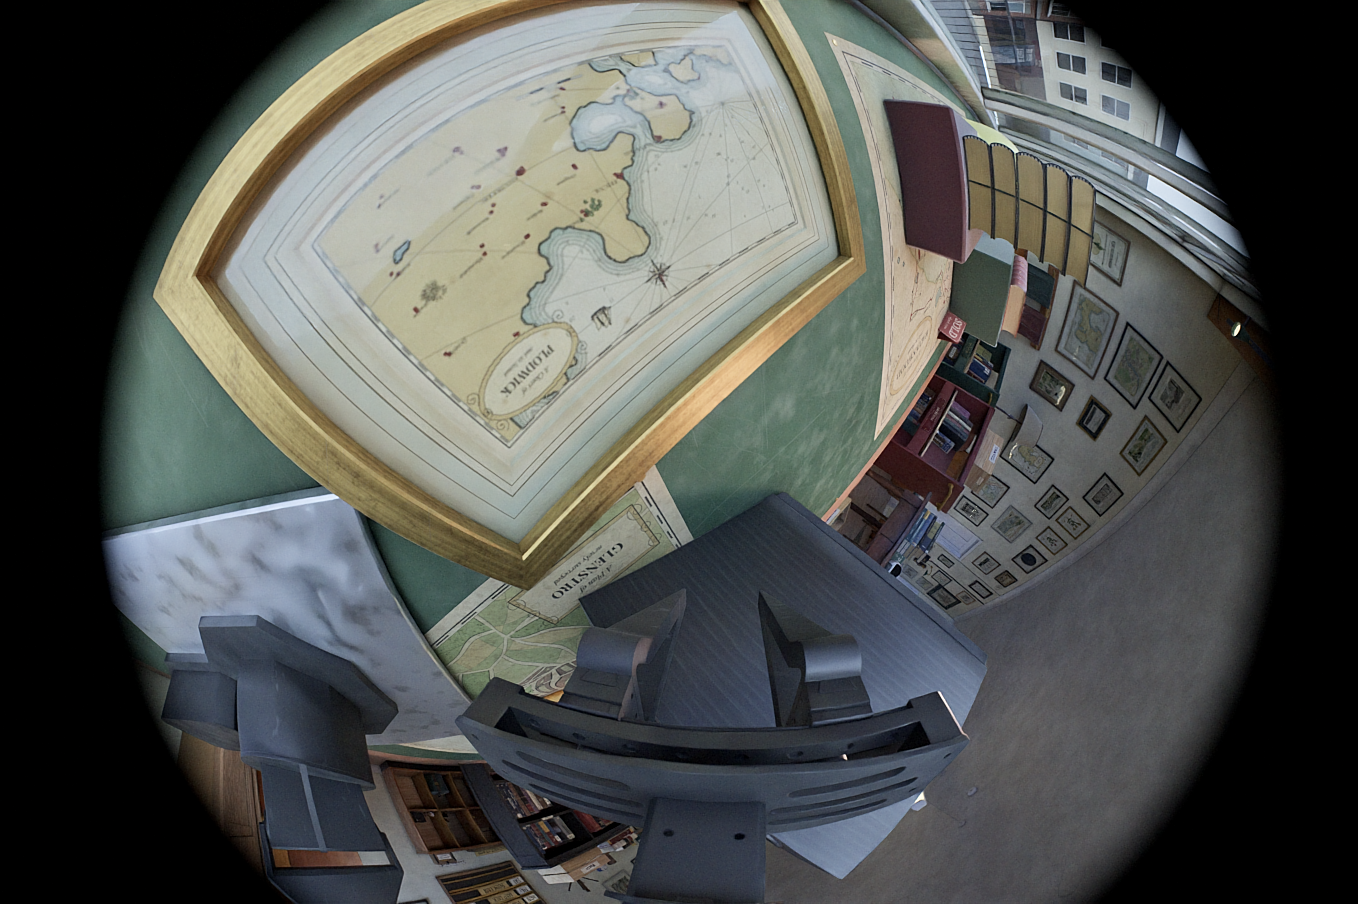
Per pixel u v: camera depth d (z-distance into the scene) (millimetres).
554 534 156
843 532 4003
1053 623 1693
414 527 100
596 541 208
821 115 92
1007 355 1797
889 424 530
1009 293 346
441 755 220
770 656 123
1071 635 1172
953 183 138
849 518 3771
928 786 1569
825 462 395
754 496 315
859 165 153
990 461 1515
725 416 223
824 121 96
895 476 2030
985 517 3517
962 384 1966
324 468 60
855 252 182
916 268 303
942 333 512
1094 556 1366
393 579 116
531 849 558
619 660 87
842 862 59
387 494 86
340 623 83
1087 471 1453
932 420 1795
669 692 175
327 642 74
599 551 215
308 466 53
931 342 499
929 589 6312
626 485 171
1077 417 1405
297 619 55
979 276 371
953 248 204
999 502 3128
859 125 123
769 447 283
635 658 89
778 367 231
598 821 1091
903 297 314
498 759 55
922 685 163
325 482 62
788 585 247
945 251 216
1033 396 1904
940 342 561
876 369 359
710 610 228
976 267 363
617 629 111
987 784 773
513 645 207
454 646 166
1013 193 92
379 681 112
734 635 211
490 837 924
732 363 171
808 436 323
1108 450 1063
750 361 179
